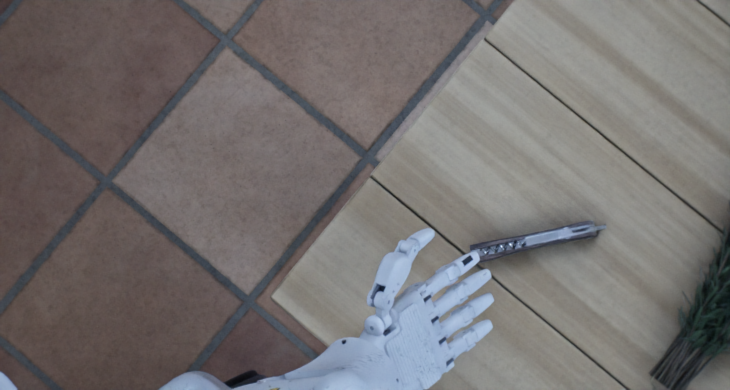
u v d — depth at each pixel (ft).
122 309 9.133
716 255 6.314
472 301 6.080
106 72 9.253
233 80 9.249
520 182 6.490
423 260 6.461
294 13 9.285
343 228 6.472
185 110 9.234
